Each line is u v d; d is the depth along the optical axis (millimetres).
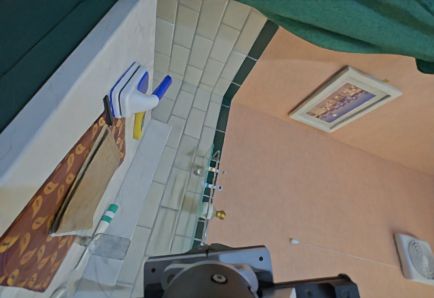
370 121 930
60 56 233
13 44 229
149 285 121
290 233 779
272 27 632
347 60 692
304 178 921
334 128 987
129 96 318
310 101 861
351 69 697
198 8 629
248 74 817
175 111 850
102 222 501
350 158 1082
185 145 793
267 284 117
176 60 831
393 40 456
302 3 424
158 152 723
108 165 386
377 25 436
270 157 913
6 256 187
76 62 224
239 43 706
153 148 724
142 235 612
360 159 1105
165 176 714
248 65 777
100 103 285
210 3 609
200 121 867
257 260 127
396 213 1008
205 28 683
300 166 946
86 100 243
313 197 890
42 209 222
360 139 1063
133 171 666
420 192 1143
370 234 899
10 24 239
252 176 838
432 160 1099
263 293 112
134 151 663
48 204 231
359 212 935
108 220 510
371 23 433
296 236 781
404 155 1110
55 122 198
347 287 111
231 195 771
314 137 1066
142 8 323
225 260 127
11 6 250
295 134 1030
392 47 475
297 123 1051
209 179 758
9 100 194
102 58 248
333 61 705
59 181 239
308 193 891
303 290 115
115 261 547
